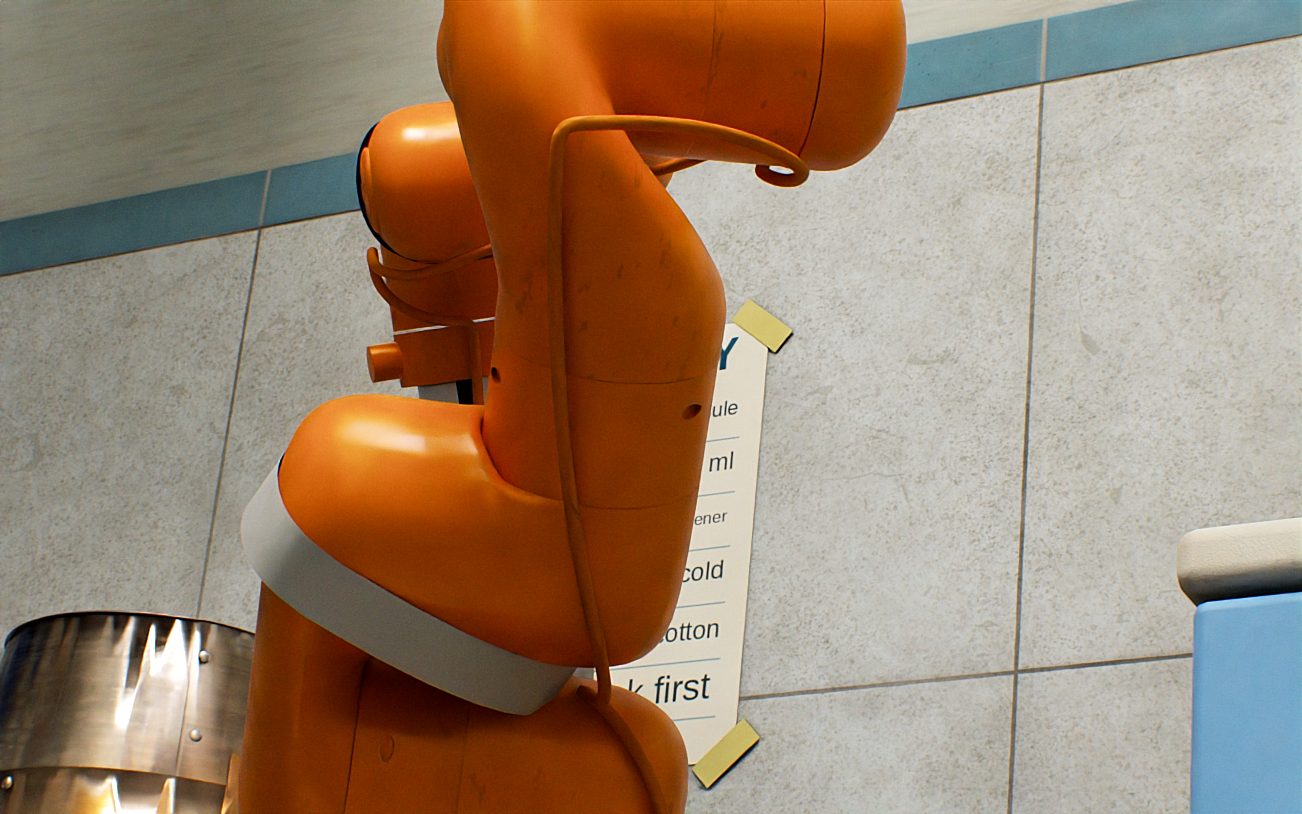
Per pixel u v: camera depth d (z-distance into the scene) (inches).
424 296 61.99
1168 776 69.79
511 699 47.33
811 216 80.90
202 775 68.08
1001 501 74.73
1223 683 50.16
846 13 45.88
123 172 93.95
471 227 59.17
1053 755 71.31
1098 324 75.54
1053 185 77.82
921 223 79.20
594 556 45.84
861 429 77.44
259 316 88.46
